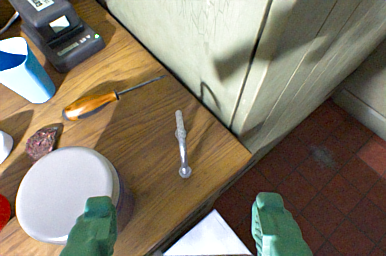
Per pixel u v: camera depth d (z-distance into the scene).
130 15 0.457
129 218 0.327
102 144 0.390
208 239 0.489
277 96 0.386
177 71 0.440
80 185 0.249
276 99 0.398
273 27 0.210
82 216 0.141
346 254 1.101
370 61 1.168
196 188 0.356
